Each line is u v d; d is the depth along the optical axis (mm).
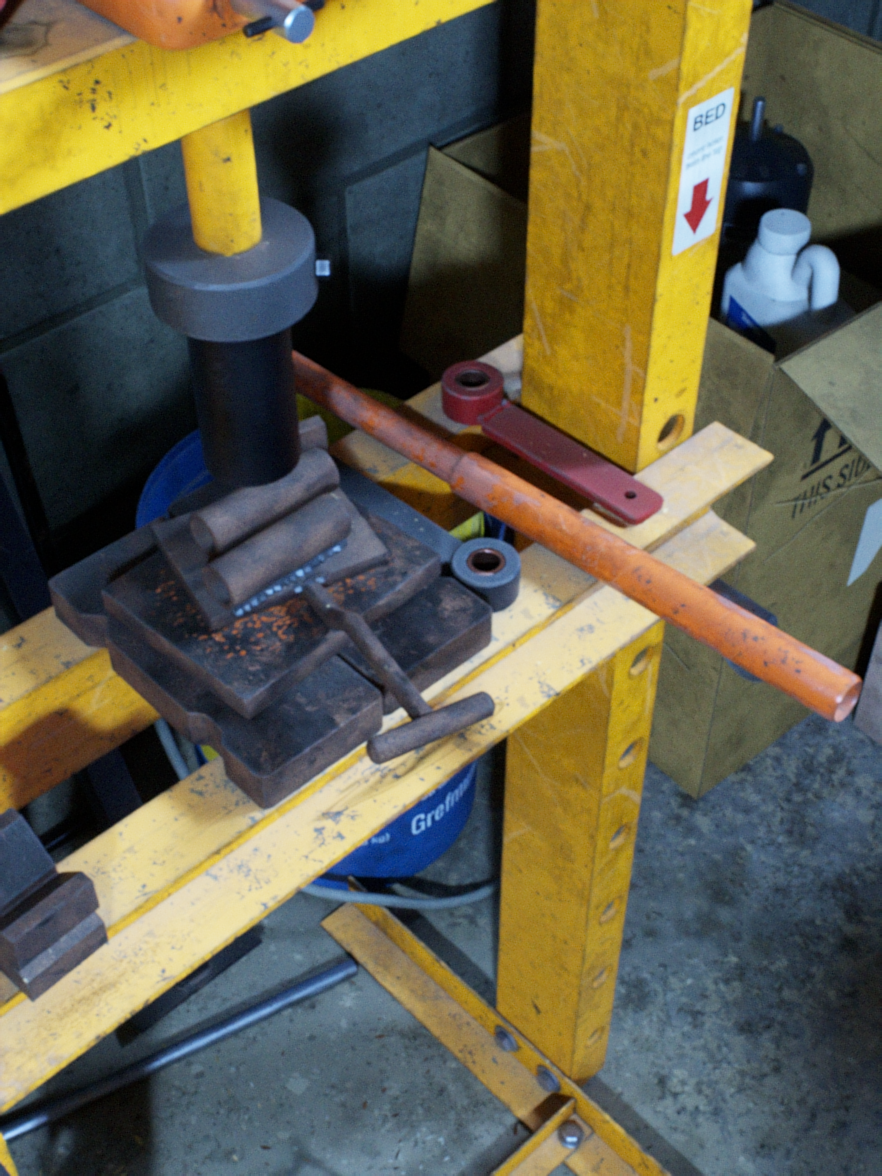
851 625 1576
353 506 767
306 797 774
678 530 905
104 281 1283
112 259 1277
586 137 753
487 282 1400
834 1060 1367
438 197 1414
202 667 705
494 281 1393
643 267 768
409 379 1629
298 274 607
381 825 770
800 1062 1366
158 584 742
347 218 1448
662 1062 1366
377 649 676
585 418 860
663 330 794
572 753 1048
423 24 569
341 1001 1407
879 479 1427
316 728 697
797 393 1239
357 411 862
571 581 792
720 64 709
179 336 1373
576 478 837
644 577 763
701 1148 1312
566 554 789
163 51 497
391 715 731
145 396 1382
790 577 1418
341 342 1525
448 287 1441
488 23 1437
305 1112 1334
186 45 475
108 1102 1341
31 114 476
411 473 863
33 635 767
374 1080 1354
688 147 724
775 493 1308
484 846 1523
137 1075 1345
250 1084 1352
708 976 1424
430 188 1419
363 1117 1331
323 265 621
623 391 825
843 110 1604
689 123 715
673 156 721
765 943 1448
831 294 1328
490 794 1567
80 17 495
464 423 875
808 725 1628
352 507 767
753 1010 1401
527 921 1225
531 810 1130
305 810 772
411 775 788
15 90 468
